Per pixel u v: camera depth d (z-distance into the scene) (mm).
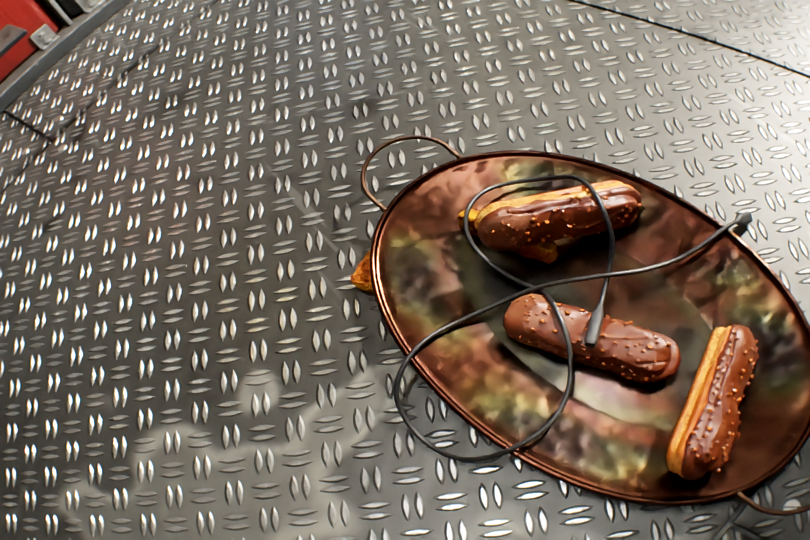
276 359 617
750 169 596
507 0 792
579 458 493
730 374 462
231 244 697
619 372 514
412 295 598
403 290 600
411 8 825
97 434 623
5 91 952
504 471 518
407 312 588
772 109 622
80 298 715
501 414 525
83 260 743
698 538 451
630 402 519
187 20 945
